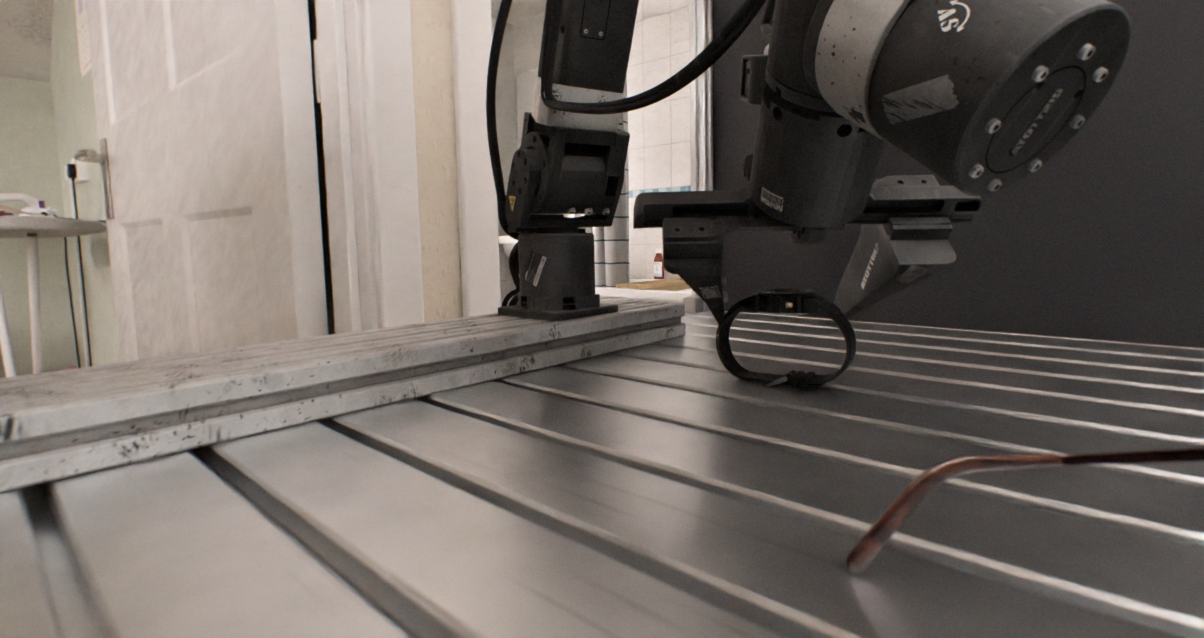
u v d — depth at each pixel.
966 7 0.171
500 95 4.311
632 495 0.211
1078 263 0.491
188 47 0.912
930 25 0.178
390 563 0.169
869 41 0.191
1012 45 0.160
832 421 0.290
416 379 0.347
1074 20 0.156
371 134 0.683
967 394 0.332
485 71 0.791
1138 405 0.308
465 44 0.765
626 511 0.199
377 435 0.283
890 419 0.291
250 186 0.803
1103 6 0.157
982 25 0.167
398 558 0.172
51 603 0.153
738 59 0.681
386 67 0.687
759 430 0.279
